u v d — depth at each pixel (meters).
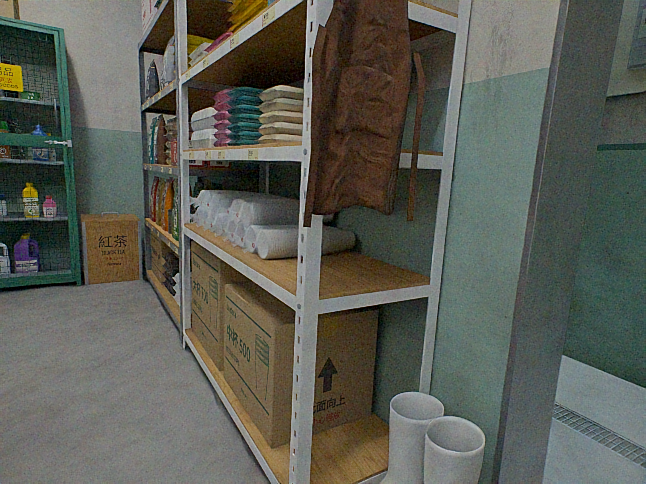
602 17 0.916
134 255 3.270
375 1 0.848
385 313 1.414
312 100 0.792
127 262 3.253
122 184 3.524
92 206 3.439
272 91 1.132
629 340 2.017
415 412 1.173
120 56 3.352
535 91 0.920
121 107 3.418
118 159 3.474
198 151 1.693
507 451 1.047
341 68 0.846
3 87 2.666
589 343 2.174
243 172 2.185
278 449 1.260
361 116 0.886
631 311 2.003
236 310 1.478
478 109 1.049
